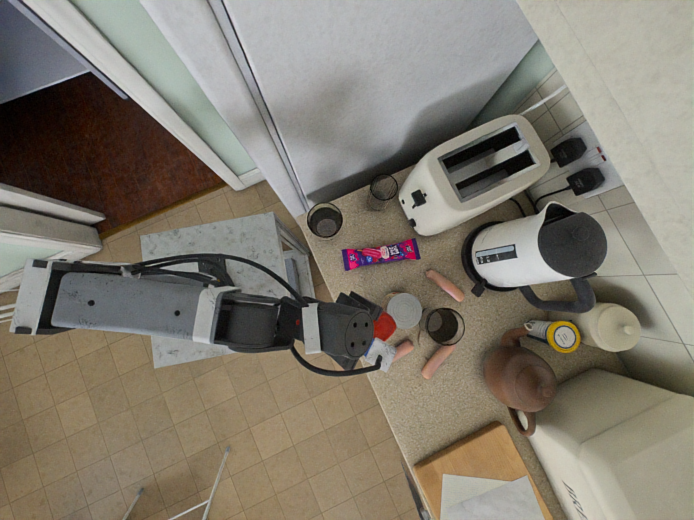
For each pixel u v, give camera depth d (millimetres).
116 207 1610
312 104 384
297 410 1490
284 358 1520
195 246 735
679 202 201
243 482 1447
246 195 1623
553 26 245
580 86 245
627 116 208
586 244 440
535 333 605
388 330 491
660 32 174
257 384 1503
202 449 1464
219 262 720
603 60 207
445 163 538
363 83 389
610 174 494
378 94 429
